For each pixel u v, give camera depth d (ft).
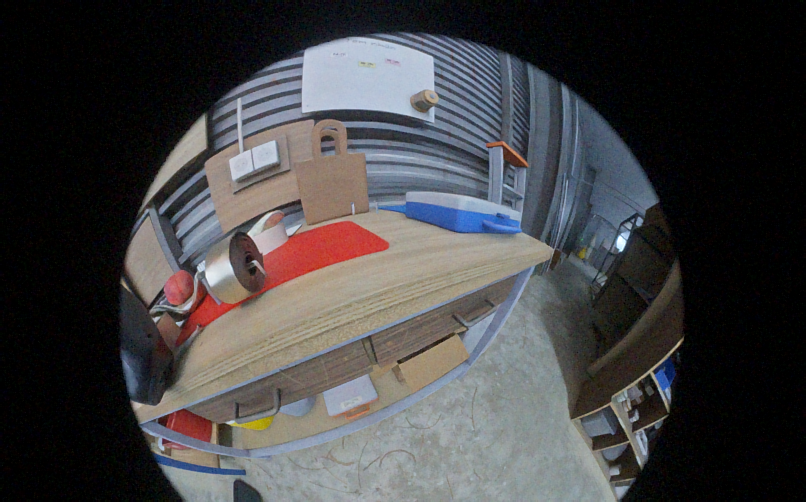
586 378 2.174
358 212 1.273
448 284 0.393
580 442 1.115
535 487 0.928
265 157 0.549
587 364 2.466
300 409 1.576
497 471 1.440
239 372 0.219
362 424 1.799
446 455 1.827
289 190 1.059
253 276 0.271
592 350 2.761
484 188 2.496
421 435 2.118
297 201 1.381
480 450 1.794
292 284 0.332
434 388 2.196
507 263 0.498
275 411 0.469
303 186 0.830
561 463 1.031
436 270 0.354
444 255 0.425
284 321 0.238
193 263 0.729
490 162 1.637
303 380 0.617
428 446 1.970
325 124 0.487
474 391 2.631
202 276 0.187
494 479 1.343
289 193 1.085
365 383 2.192
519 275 1.167
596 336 3.093
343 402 1.797
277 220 0.570
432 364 1.835
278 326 0.229
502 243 0.608
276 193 0.990
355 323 0.329
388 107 0.684
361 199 1.188
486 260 0.420
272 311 0.259
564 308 4.455
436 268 0.362
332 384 0.767
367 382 2.205
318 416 1.766
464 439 1.994
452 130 1.265
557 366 2.701
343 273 0.352
